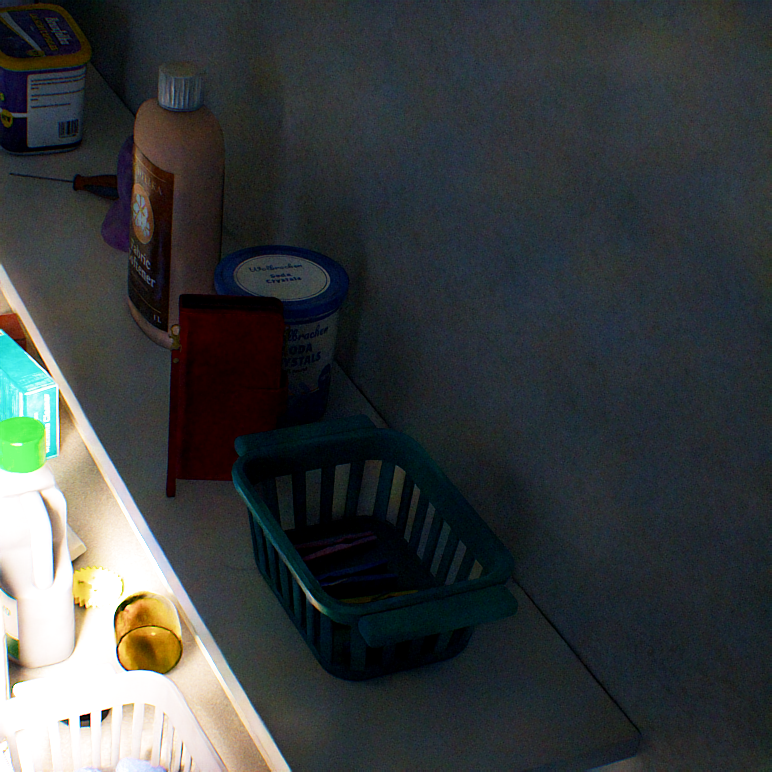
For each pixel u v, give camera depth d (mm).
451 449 1349
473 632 1226
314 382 1403
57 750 1745
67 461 2298
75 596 2043
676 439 1058
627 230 1071
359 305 1465
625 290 1084
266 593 1243
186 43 1758
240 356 1294
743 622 1021
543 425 1209
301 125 1517
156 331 1510
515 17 1150
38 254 1648
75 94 1817
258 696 1148
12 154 1833
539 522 1237
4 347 2306
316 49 1460
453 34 1234
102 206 1747
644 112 1031
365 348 1468
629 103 1044
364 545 1286
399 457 1285
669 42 994
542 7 1116
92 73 2053
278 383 1311
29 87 1788
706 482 1035
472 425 1310
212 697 1931
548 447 1208
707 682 1066
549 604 1243
